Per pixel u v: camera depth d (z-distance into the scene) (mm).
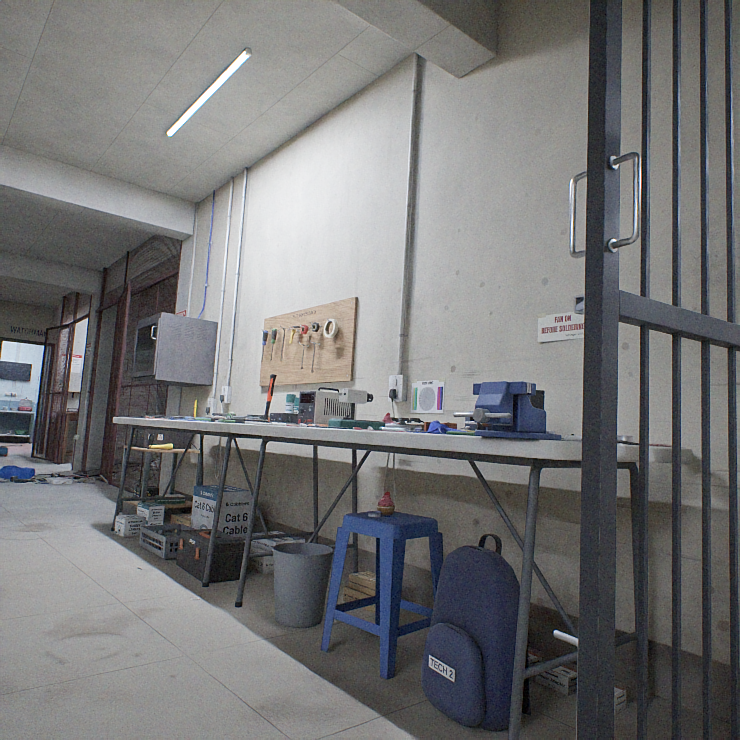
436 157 2765
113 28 2942
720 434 1671
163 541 3075
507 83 2463
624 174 1996
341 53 3034
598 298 983
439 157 2748
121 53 3140
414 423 2349
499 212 2418
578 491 1998
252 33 2919
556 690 1726
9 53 3196
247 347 4112
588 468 964
